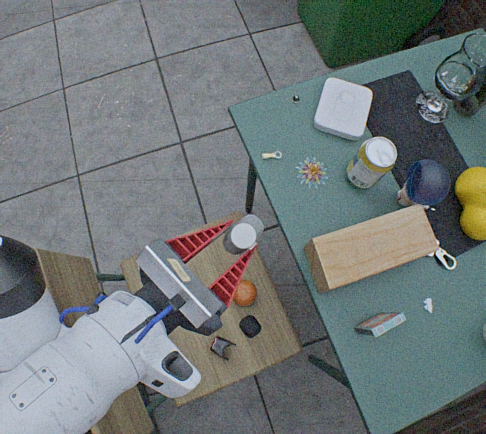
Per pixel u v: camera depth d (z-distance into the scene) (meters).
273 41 1.650
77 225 1.419
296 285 1.356
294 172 0.706
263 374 1.272
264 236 1.406
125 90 1.583
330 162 0.711
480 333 0.620
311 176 0.695
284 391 1.254
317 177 0.695
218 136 1.519
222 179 1.468
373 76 0.766
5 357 0.306
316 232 0.674
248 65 1.612
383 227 0.586
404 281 0.649
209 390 0.847
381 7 1.245
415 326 0.626
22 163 1.492
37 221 1.424
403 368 0.607
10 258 0.303
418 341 0.619
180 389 0.343
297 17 1.690
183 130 1.527
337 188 0.697
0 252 0.300
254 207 1.436
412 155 0.711
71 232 1.412
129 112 1.552
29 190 1.460
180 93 1.576
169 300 0.320
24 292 0.304
